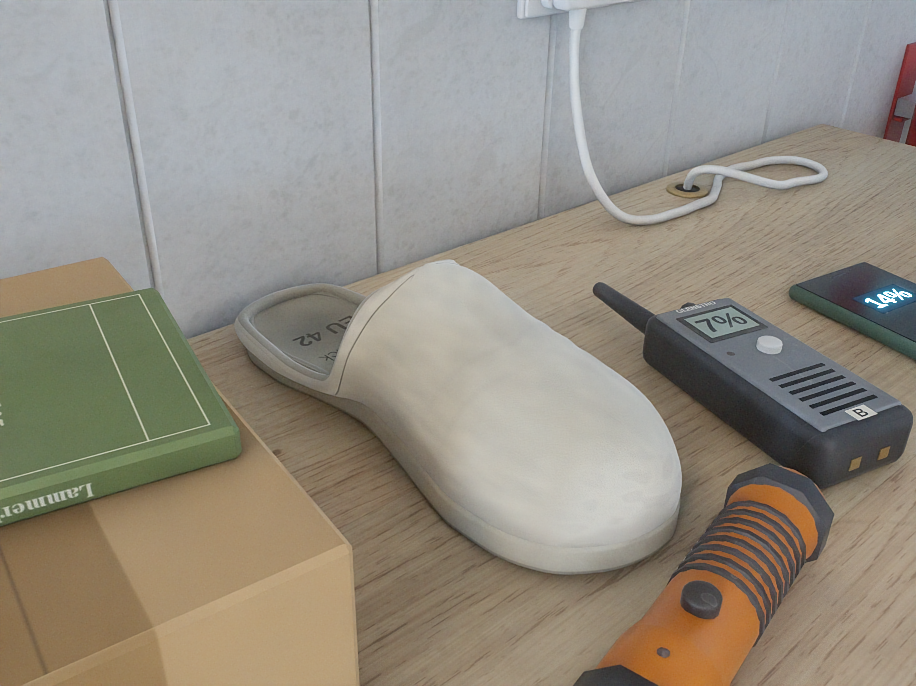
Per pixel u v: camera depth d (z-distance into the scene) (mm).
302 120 529
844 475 400
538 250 625
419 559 361
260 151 519
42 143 438
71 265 384
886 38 970
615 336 522
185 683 224
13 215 442
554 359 381
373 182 582
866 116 1010
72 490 246
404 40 555
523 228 659
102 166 461
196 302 529
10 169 433
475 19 586
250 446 275
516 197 678
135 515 247
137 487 258
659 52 724
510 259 611
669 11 713
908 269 608
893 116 1047
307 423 441
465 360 378
